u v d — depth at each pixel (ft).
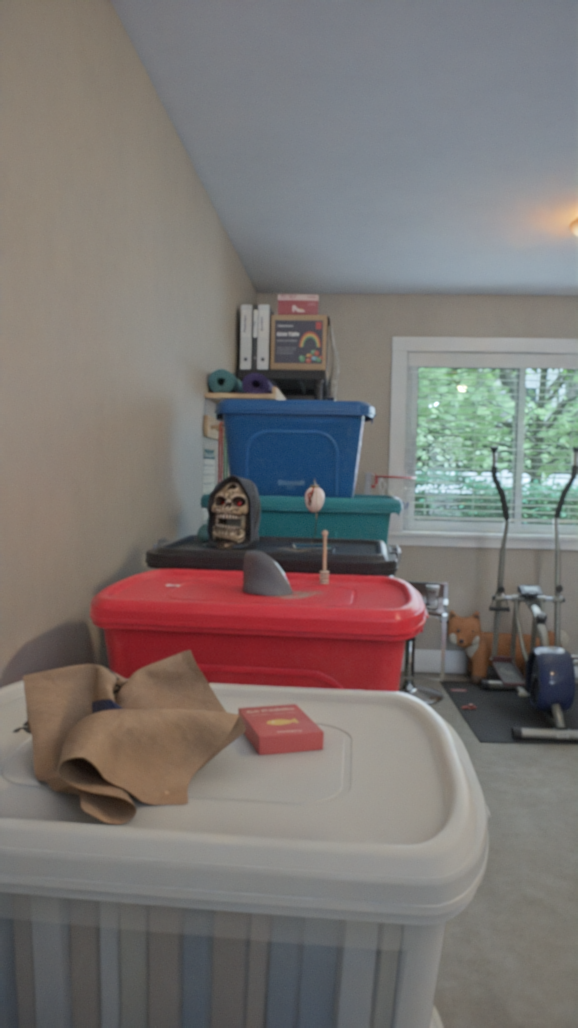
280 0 5.931
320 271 14.158
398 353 15.822
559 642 14.384
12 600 4.513
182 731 2.139
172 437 8.589
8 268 4.335
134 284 6.901
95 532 6.004
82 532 5.704
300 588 4.975
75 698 2.362
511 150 8.627
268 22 6.235
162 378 8.050
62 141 5.079
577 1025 5.775
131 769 2.042
